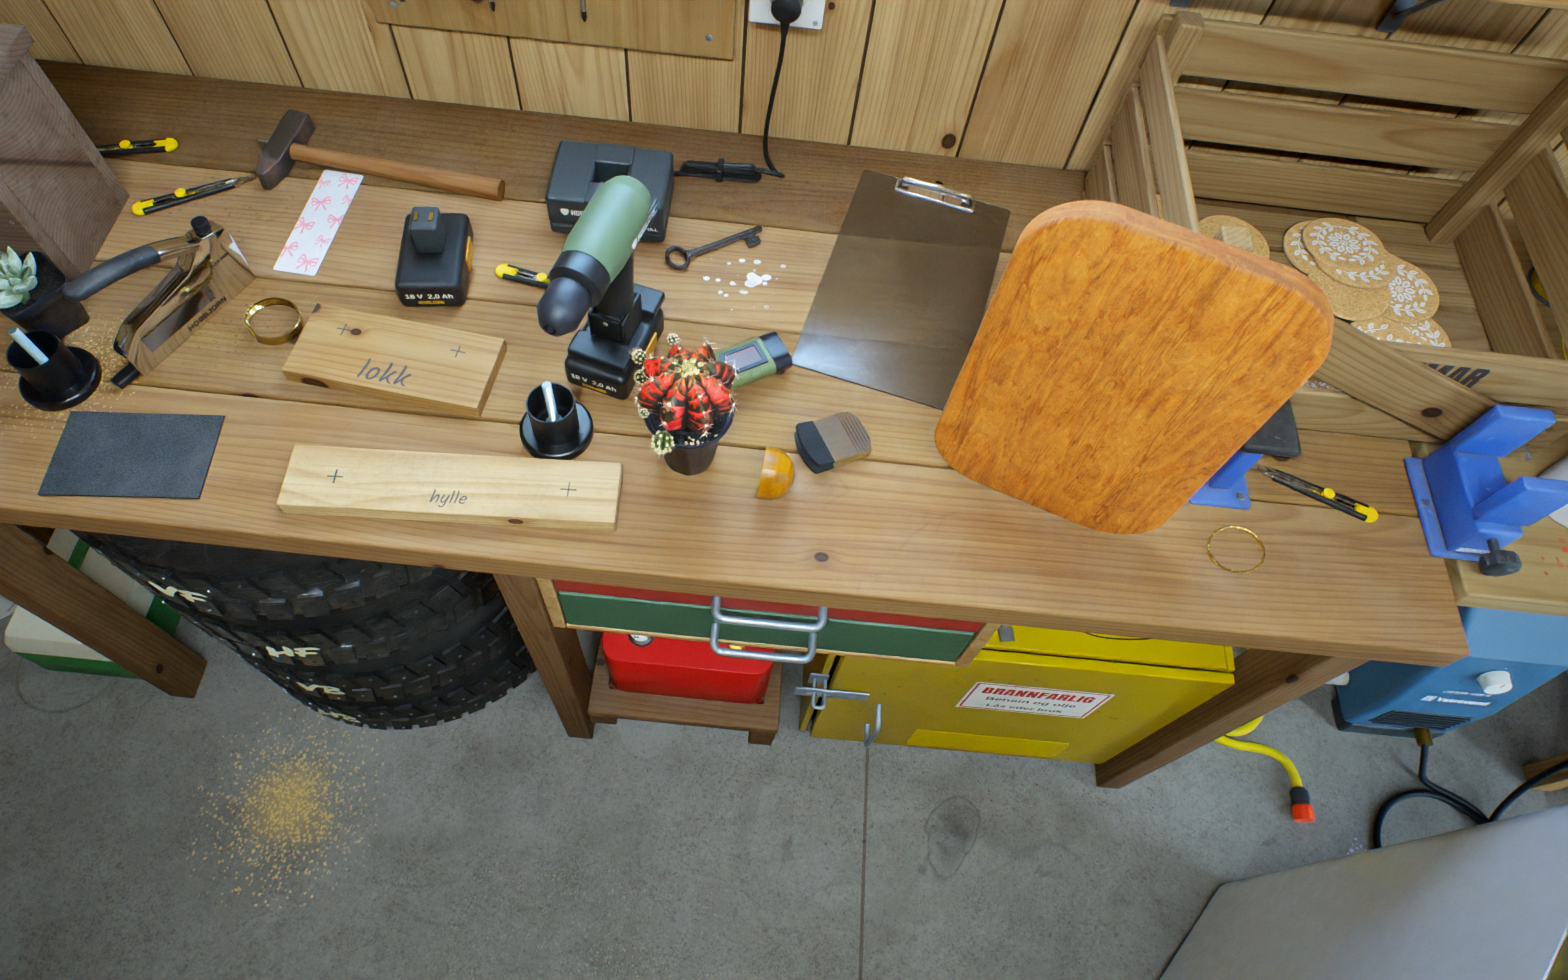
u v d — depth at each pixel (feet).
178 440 3.339
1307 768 5.987
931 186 4.154
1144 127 3.609
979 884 5.532
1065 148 4.228
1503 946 3.072
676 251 3.914
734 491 3.403
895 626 3.811
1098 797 5.816
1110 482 3.162
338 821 5.458
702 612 3.828
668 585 3.302
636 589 3.671
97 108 4.085
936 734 5.350
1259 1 3.560
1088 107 4.034
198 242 3.391
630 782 5.675
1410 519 3.537
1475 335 3.946
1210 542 3.434
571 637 4.650
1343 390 3.338
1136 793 5.843
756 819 5.623
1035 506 3.456
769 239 3.979
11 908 5.134
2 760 5.489
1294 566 3.410
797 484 3.434
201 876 5.272
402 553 3.247
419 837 5.448
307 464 3.263
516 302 3.744
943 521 3.402
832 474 3.463
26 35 3.196
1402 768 6.028
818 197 4.112
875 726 4.927
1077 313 2.629
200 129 4.066
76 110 4.071
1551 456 3.720
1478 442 3.385
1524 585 3.436
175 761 5.552
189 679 5.650
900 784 5.776
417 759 5.653
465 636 4.834
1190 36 3.417
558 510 3.245
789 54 3.923
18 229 3.343
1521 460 3.701
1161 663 4.304
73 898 5.177
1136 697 4.549
